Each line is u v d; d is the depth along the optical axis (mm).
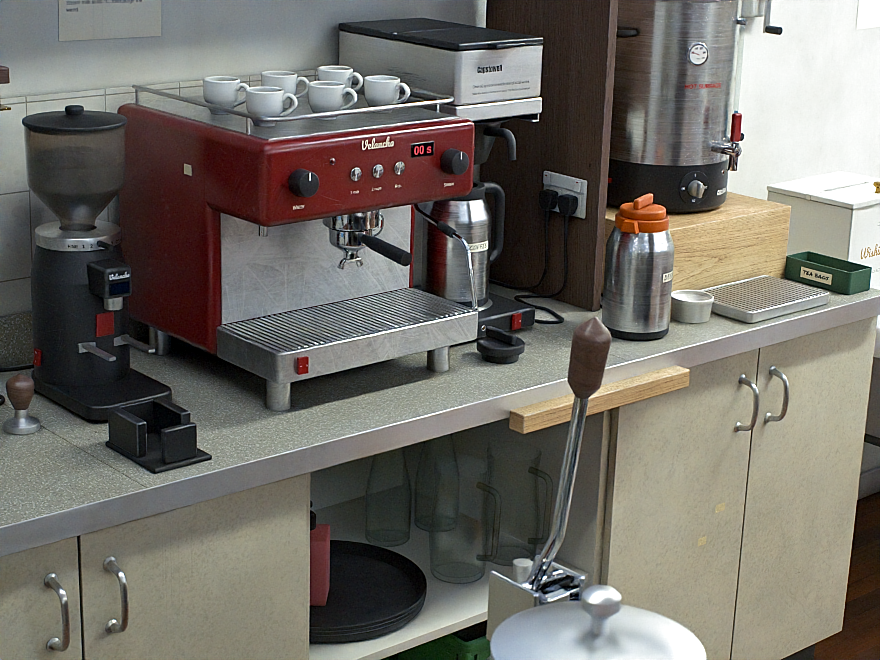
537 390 2857
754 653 3544
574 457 1468
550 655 1088
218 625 2551
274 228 2773
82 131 2570
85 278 2644
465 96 2929
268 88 2694
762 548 3467
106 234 2662
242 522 2533
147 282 2871
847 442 3582
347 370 2908
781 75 4097
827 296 3398
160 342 2951
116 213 2946
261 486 2541
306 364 2646
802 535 3555
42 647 2348
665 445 3168
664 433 3157
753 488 3393
